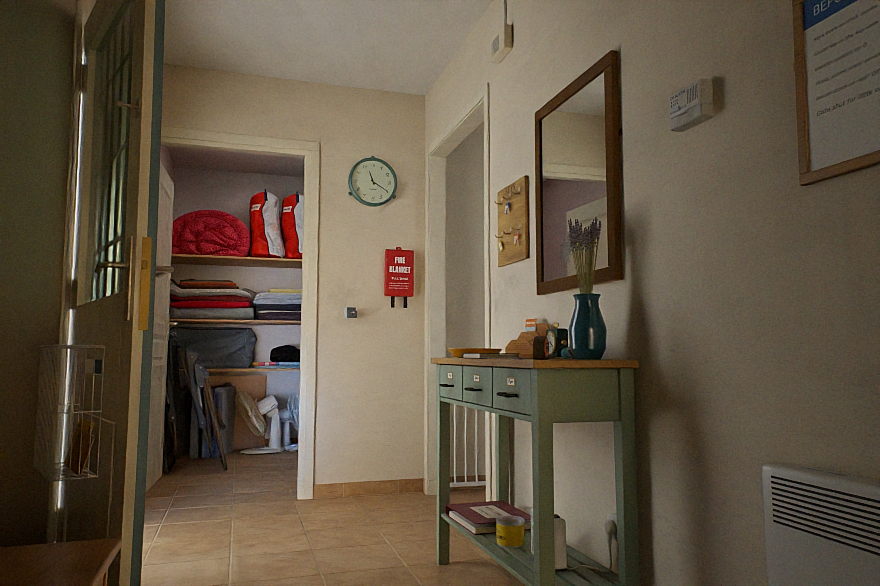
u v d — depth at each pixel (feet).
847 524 3.789
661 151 6.054
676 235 5.808
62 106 7.501
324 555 9.111
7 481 6.079
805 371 4.466
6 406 5.974
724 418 5.182
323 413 12.867
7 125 5.798
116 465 5.554
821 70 4.373
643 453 6.187
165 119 12.519
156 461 14.254
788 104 4.674
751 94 5.013
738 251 5.086
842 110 4.212
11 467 6.170
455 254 13.951
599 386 6.204
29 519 6.775
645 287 6.226
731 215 5.170
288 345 19.479
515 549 7.141
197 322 18.341
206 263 19.180
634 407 6.242
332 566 8.643
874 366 3.995
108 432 5.913
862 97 4.083
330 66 12.672
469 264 14.022
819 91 4.382
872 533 3.645
